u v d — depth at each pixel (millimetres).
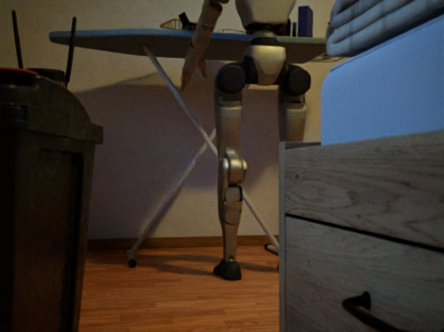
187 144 2614
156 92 2588
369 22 854
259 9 1832
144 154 2571
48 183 999
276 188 2702
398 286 611
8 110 818
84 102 2519
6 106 818
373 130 773
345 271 742
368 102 789
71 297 1132
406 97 691
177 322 1296
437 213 541
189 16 2627
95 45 2236
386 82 740
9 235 841
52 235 1032
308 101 2745
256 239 2662
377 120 763
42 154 966
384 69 746
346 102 860
